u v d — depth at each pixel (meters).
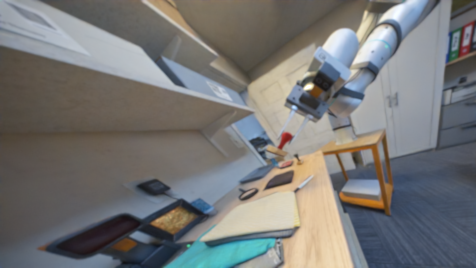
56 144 0.264
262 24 1.081
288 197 0.287
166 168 0.420
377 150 0.598
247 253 0.163
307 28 1.301
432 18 0.913
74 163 0.273
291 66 1.209
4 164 0.214
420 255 0.636
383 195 0.790
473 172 1.009
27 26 0.145
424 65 1.070
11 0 0.143
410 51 1.032
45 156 0.248
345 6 1.175
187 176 0.468
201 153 0.560
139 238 0.310
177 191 0.421
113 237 0.176
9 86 0.155
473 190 0.863
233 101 0.507
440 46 0.986
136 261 0.206
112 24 0.310
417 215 0.840
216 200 0.532
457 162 1.190
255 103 1.514
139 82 0.218
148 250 0.220
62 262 0.223
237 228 0.203
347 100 0.376
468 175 0.999
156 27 0.349
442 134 1.381
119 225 0.185
